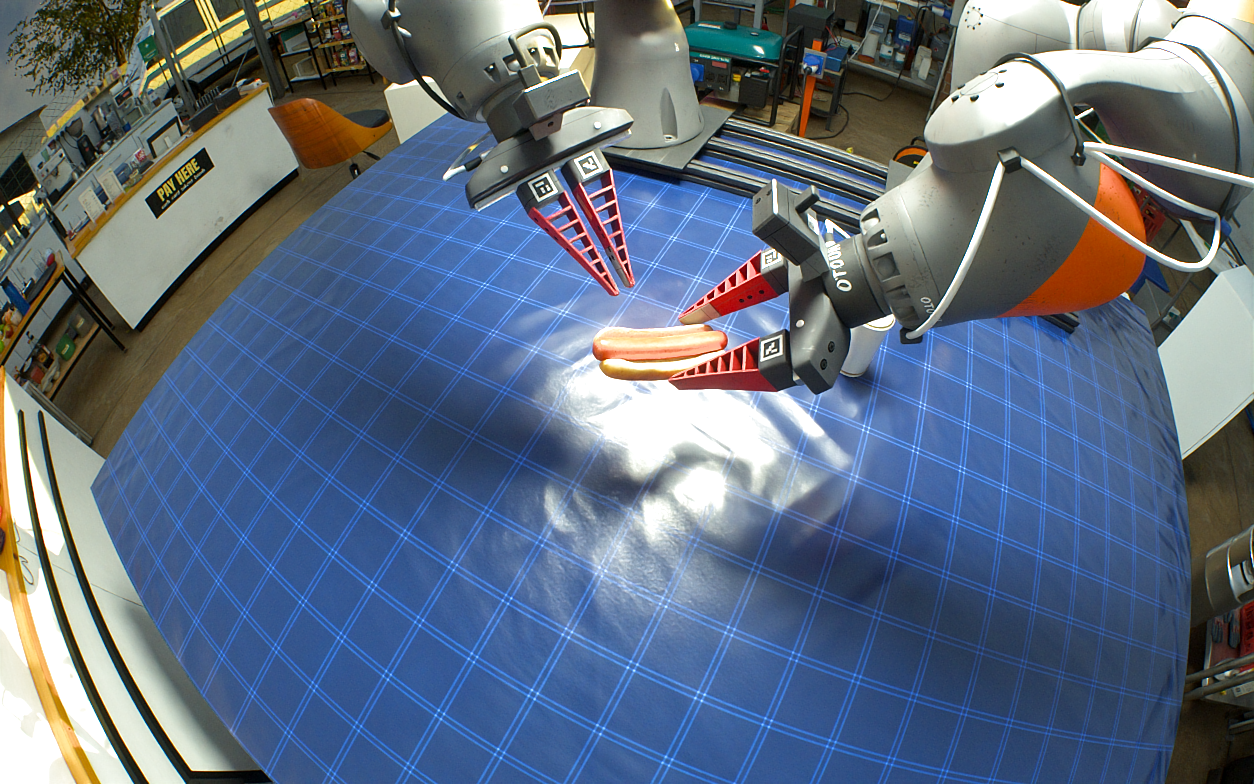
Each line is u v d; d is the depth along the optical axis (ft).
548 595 1.446
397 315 2.111
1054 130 0.554
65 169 5.681
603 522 1.580
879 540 1.513
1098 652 1.163
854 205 2.551
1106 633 1.196
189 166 6.018
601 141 1.239
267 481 1.641
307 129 5.152
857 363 1.806
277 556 1.472
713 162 2.770
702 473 1.671
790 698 1.252
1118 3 0.671
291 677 1.231
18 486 1.511
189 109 9.638
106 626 1.630
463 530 1.561
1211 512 3.913
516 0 0.959
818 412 1.796
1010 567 1.412
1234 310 2.566
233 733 1.069
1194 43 0.335
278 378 1.930
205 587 1.367
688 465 1.688
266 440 1.747
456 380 1.899
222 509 1.560
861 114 9.529
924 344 1.979
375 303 2.164
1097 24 0.810
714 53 6.883
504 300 2.135
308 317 2.139
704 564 1.497
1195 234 4.023
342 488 1.636
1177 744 2.260
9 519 1.179
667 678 1.304
